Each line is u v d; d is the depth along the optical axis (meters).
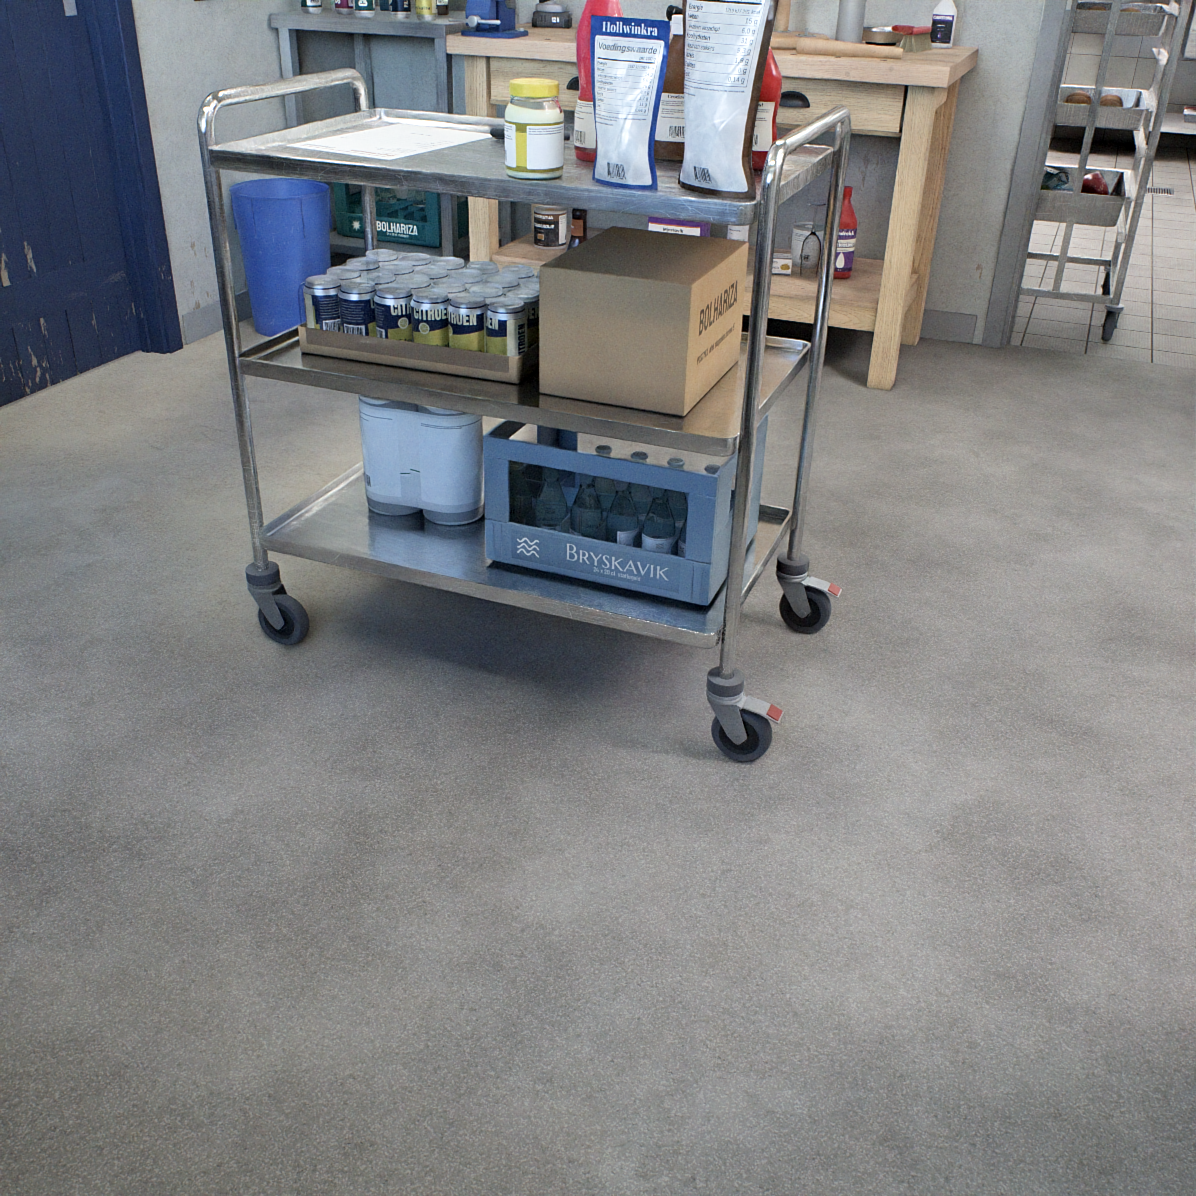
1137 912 1.685
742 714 1.918
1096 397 3.530
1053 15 3.444
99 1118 1.362
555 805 1.858
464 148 1.954
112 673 2.148
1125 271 3.867
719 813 1.851
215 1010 1.499
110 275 3.504
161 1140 1.340
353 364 1.993
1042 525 2.767
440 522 2.202
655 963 1.583
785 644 2.287
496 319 1.887
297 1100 1.388
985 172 3.710
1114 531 2.749
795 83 3.265
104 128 3.370
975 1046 1.478
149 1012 1.494
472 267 2.101
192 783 1.884
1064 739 2.040
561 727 2.037
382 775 1.913
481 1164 1.323
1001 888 1.721
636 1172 1.319
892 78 3.119
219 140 3.708
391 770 1.924
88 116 3.312
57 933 1.604
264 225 3.642
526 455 1.951
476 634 2.292
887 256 3.369
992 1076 1.440
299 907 1.656
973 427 3.297
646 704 2.102
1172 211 5.888
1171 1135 1.375
